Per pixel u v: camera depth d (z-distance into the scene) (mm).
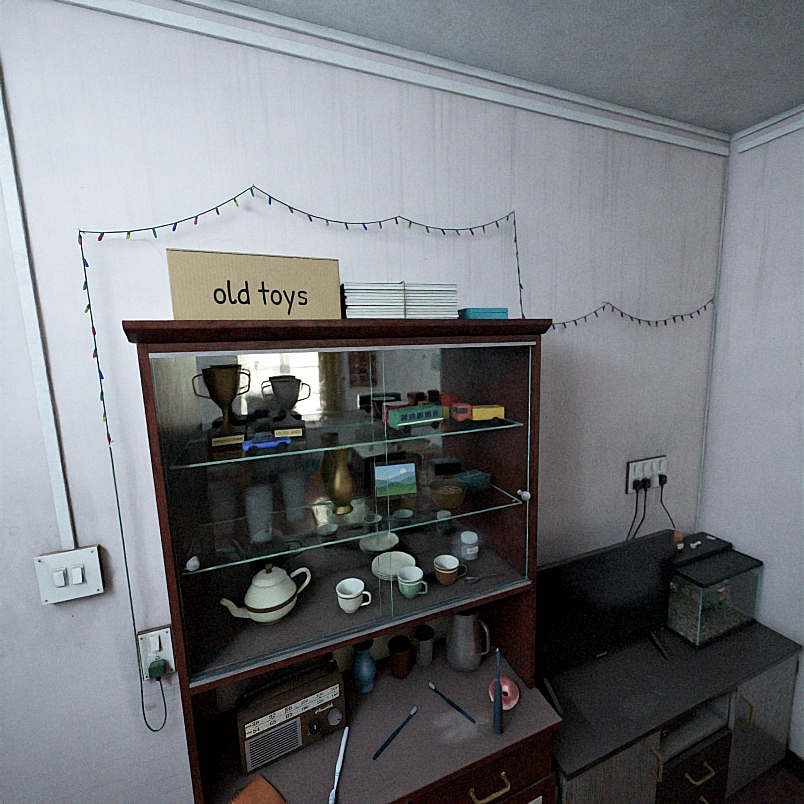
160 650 1057
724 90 1340
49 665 980
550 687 1341
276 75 1005
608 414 1590
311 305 863
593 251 1459
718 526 1820
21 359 887
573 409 1518
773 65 1222
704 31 1078
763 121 1537
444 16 1003
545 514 1530
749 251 1624
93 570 968
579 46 1120
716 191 1665
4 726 960
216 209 961
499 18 1015
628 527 1720
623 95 1352
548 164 1340
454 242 1246
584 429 1552
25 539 930
